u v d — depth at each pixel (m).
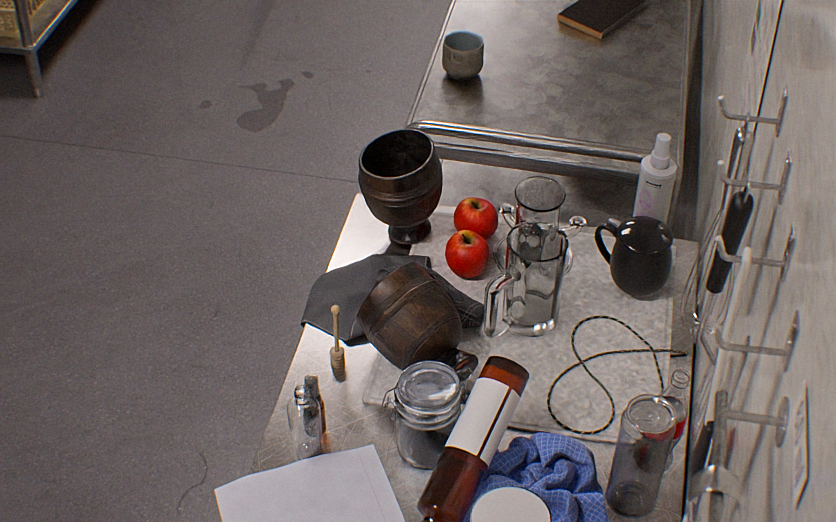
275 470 1.526
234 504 1.487
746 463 1.049
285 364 2.875
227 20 4.023
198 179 3.389
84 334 2.937
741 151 1.167
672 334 1.711
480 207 1.826
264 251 3.168
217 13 4.057
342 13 4.055
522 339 1.697
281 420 1.589
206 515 2.546
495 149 2.069
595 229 1.878
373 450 1.553
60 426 2.718
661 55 2.305
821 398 0.767
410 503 1.492
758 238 1.202
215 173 3.409
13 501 2.555
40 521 2.518
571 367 1.653
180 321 2.975
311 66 3.813
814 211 0.897
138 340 2.925
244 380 2.835
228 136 3.538
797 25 1.104
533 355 1.674
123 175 3.401
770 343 1.023
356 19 4.026
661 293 1.767
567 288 1.774
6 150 3.490
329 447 1.557
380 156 1.821
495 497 1.310
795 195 1.000
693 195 2.174
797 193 0.990
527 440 1.526
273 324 2.972
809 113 0.977
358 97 3.687
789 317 0.944
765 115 1.273
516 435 1.574
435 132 2.031
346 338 1.696
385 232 1.868
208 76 3.772
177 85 3.735
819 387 0.780
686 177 2.432
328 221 3.259
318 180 3.388
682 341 1.701
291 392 1.626
